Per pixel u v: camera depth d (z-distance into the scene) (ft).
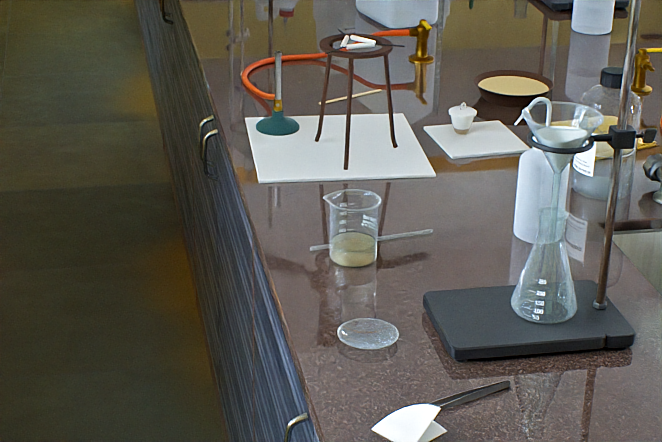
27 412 10.494
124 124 16.349
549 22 10.252
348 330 5.806
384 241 6.632
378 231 6.737
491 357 5.582
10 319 11.848
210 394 10.794
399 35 9.216
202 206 10.816
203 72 8.986
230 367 9.347
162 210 14.052
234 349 9.004
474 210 6.999
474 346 5.546
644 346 5.734
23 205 14.092
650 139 5.584
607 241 5.734
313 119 8.136
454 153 7.676
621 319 5.786
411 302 6.054
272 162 7.492
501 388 5.389
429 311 5.865
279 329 6.761
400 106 8.441
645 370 5.551
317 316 5.915
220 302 9.788
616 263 6.463
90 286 12.454
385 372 5.493
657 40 9.882
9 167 15.030
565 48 9.647
